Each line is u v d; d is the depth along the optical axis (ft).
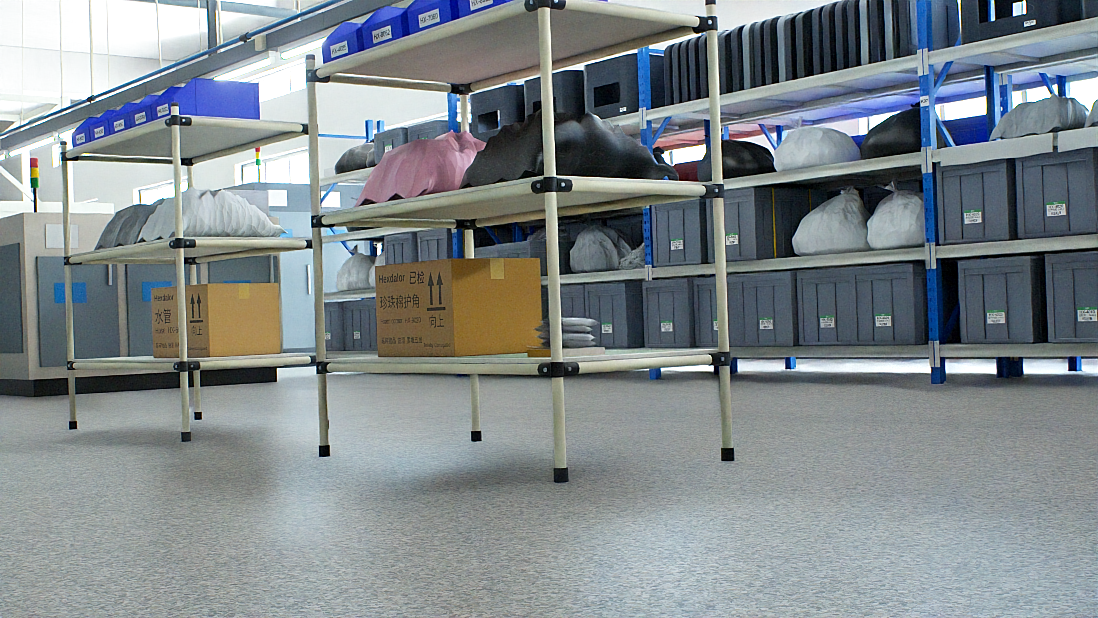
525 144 12.124
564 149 12.032
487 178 12.496
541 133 12.012
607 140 12.284
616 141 12.360
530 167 11.863
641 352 12.205
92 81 37.833
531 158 11.909
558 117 12.257
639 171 12.527
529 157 11.958
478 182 12.603
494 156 12.534
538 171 12.020
